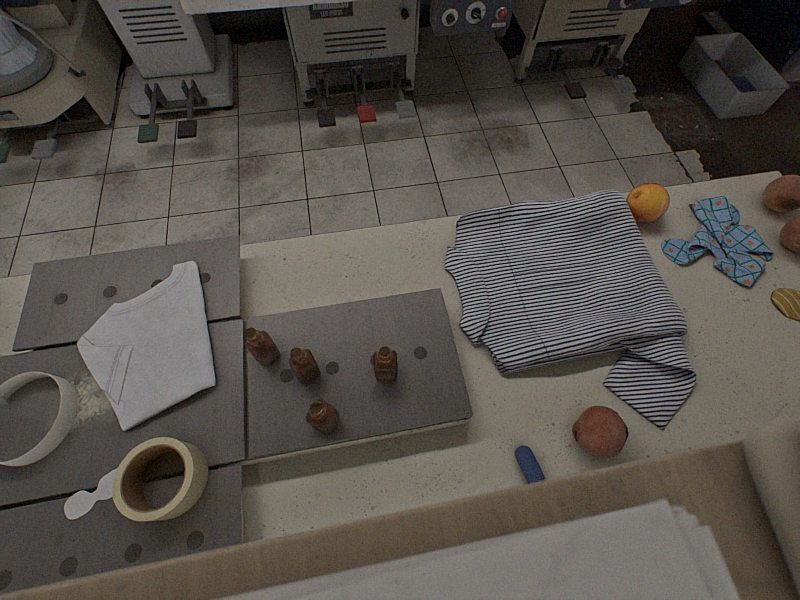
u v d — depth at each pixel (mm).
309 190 2023
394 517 188
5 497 551
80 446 582
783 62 2351
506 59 2523
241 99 2309
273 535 581
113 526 538
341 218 1950
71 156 2090
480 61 2509
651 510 155
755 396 686
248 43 2541
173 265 706
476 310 732
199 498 555
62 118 2065
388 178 2069
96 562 520
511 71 2472
